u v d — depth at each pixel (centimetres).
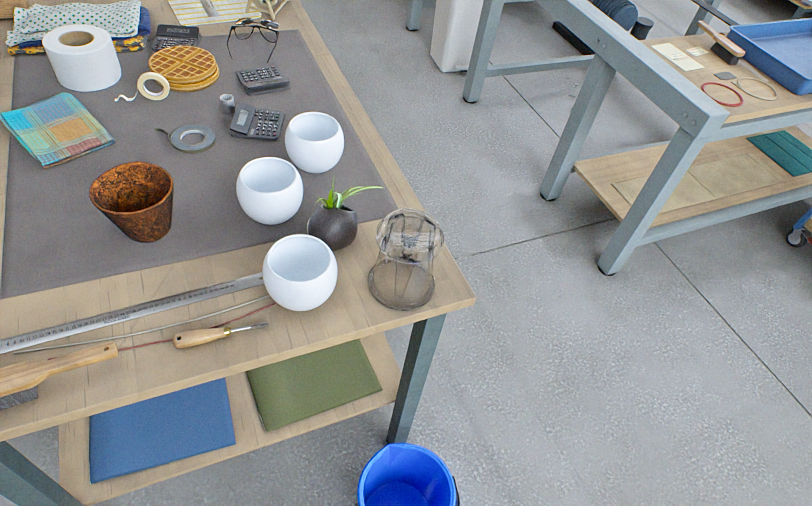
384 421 183.7
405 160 278.0
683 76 188.6
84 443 137.4
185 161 124.7
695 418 200.3
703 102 178.1
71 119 126.9
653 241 238.0
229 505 159.7
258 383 153.0
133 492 158.4
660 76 186.6
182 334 92.5
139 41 151.6
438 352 204.7
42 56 144.4
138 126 130.7
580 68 370.3
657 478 182.9
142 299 98.9
